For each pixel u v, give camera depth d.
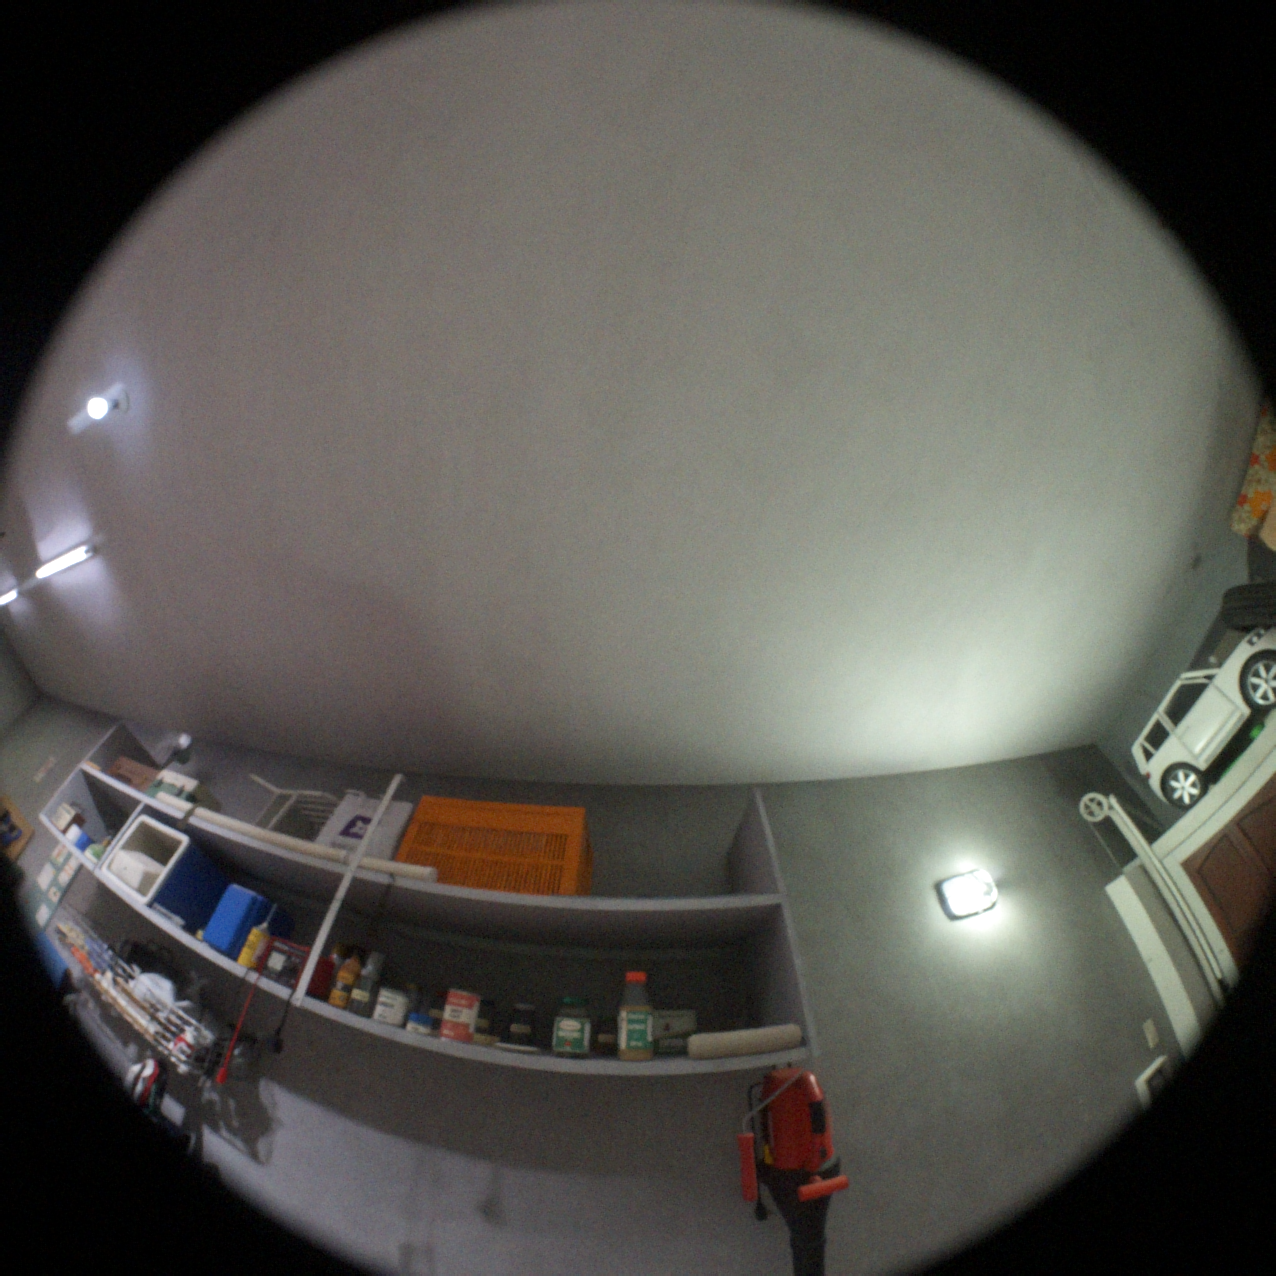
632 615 1.120
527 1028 0.737
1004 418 0.726
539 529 0.959
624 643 1.180
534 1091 0.684
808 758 1.545
